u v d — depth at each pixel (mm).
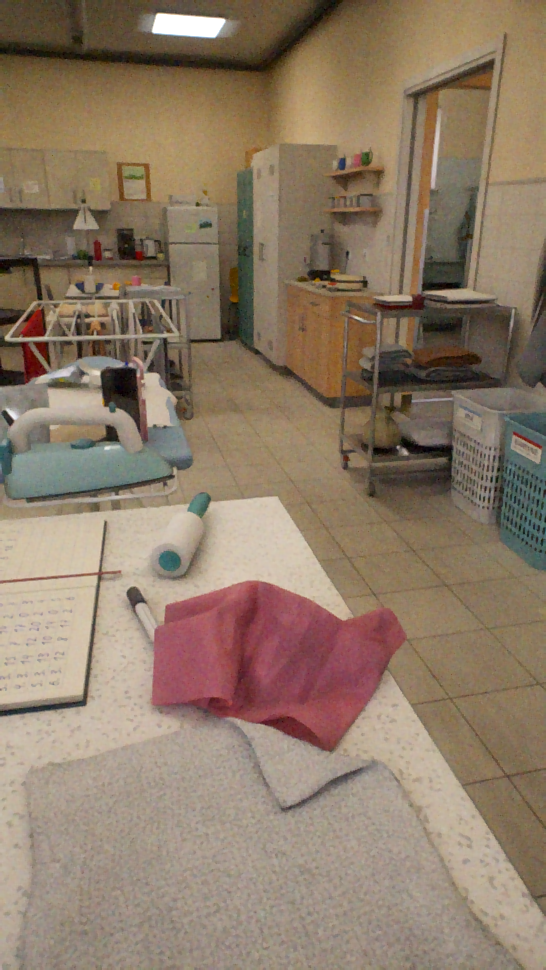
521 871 1449
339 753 586
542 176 2989
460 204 8422
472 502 3227
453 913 448
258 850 492
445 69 3706
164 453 1277
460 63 3554
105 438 1347
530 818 1576
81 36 5351
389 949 427
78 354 2932
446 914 447
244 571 888
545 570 2691
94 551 921
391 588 2547
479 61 3396
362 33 4800
